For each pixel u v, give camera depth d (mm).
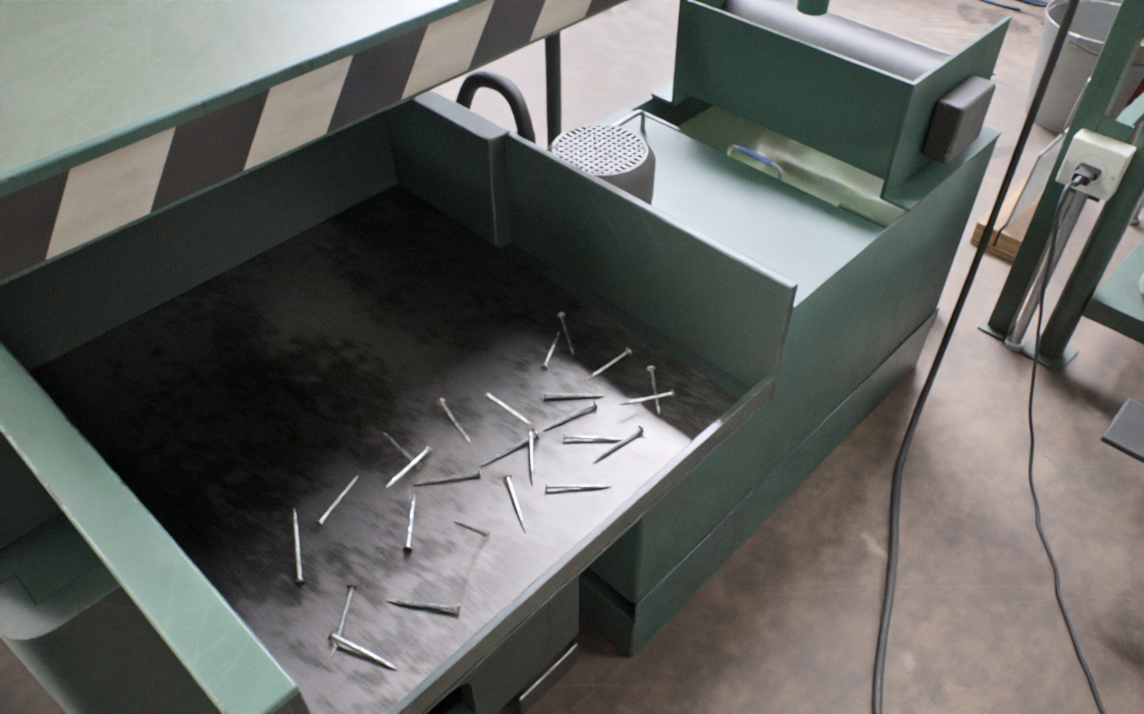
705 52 1320
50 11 572
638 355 709
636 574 1126
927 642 1291
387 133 839
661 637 1294
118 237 694
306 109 541
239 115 511
